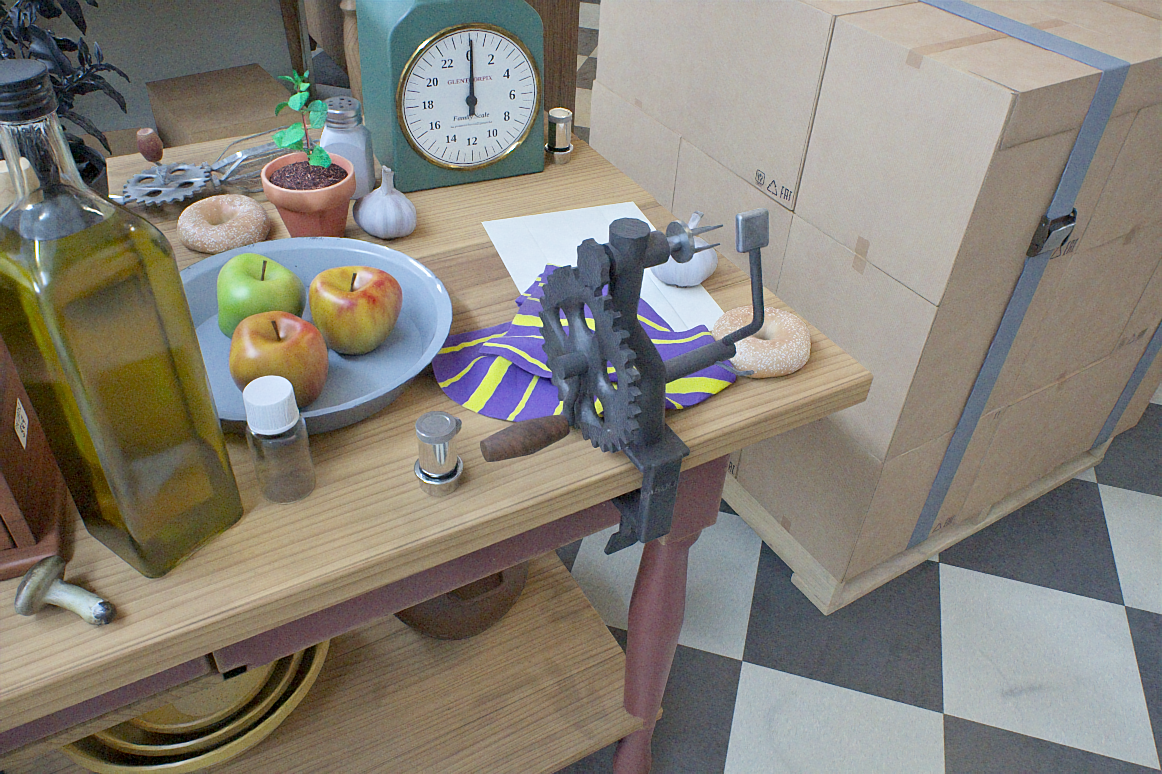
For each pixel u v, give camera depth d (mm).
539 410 718
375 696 1121
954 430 1324
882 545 1425
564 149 1042
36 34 645
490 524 636
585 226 944
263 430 590
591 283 572
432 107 932
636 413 573
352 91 2195
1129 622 1534
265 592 575
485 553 760
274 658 705
